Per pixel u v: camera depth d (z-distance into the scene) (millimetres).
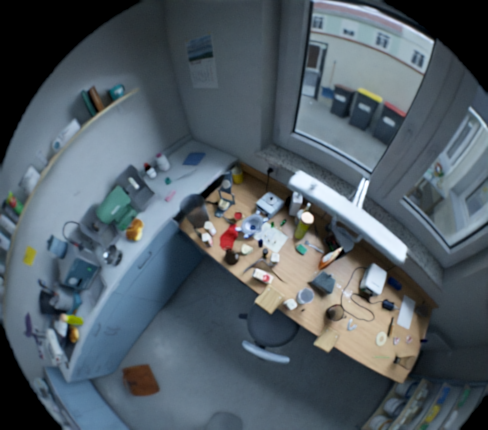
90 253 721
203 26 260
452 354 643
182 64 550
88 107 293
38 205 314
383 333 731
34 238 332
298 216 949
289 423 1029
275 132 894
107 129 570
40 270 419
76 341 522
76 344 513
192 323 1479
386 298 829
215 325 1484
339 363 1316
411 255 681
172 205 950
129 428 675
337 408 1075
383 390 1091
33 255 336
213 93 710
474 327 383
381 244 344
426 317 746
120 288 817
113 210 739
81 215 719
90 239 849
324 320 795
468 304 432
